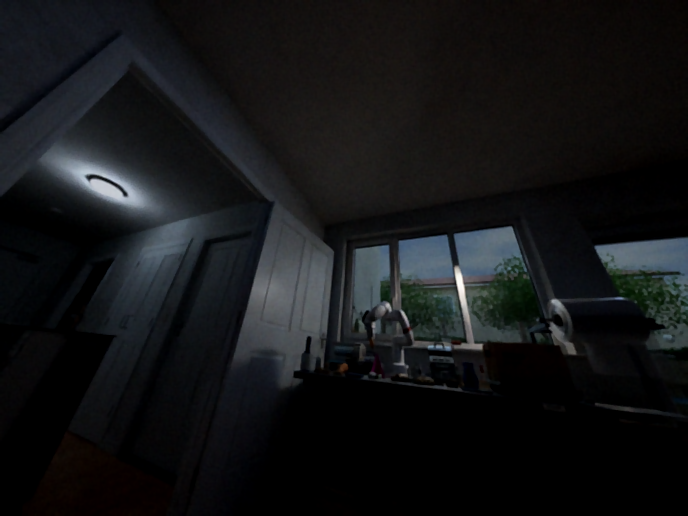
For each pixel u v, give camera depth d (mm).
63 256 3951
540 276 1761
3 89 653
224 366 1253
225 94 1464
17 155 658
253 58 1284
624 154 1640
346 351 1849
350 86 1376
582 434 1269
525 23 1069
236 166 1485
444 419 1538
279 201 1930
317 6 1073
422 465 1478
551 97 1343
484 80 1292
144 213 2932
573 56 1165
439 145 1693
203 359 1836
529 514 1015
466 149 1705
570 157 1697
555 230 1780
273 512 1224
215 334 1904
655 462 1136
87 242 3988
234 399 1215
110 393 2022
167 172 2196
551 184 1949
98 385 2139
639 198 1654
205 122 1277
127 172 2241
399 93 1390
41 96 720
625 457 1178
